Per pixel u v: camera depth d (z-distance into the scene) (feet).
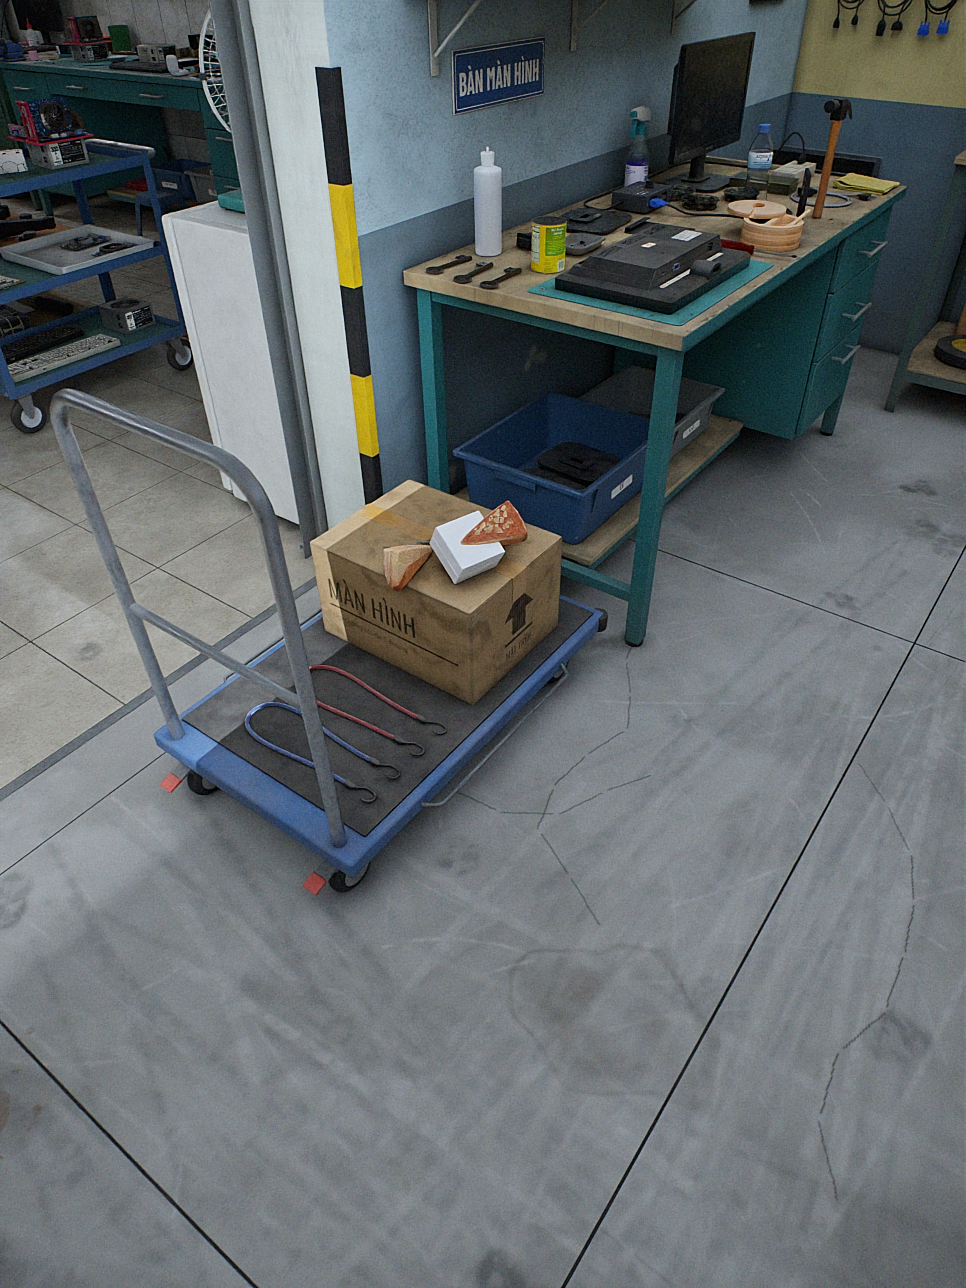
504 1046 4.577
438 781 5.294
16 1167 4.129
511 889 5.323
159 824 5.725
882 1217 3.939
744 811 5.769
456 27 5.573
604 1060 4.515
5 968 4.933
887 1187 4.035
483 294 6.015
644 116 7.683
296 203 5.917
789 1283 3.750
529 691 5.912
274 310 6.682
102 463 9.569
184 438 3.498
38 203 18.221
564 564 7.103
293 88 5.415
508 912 5.199
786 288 7.974
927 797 5.842
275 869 5.448
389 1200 4.020
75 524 8.609
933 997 4.754
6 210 12.146
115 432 10.151
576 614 6.488
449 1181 4.080
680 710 6.509
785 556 8.058
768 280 6.129
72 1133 4.249
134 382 11.258
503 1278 3.779
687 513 8.651
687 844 5.568
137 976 4.895
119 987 4.844
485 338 7.508
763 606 7.478
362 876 5.330
